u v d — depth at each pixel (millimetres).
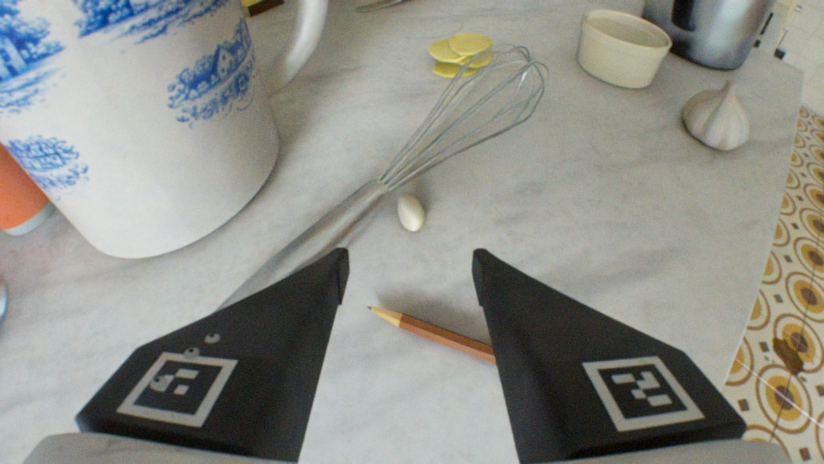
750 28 289
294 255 170
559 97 286
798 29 1691
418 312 178
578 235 201
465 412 148
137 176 153
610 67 289
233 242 206
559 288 182
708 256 188
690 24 305
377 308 174
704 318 165
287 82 236
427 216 213
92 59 112
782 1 810
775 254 1195
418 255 197
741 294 172
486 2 424
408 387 156
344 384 157
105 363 161
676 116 274
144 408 57
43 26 95
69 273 195
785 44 1797
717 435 53
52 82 108
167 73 137
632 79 288
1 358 159
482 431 143
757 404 869
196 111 157
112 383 62
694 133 250
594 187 224
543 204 216
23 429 136
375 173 236
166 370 67
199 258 200
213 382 65
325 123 270
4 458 127
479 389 154
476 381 156
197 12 137
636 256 191
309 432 144
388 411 150
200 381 65
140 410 57
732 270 181
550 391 66
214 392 63
